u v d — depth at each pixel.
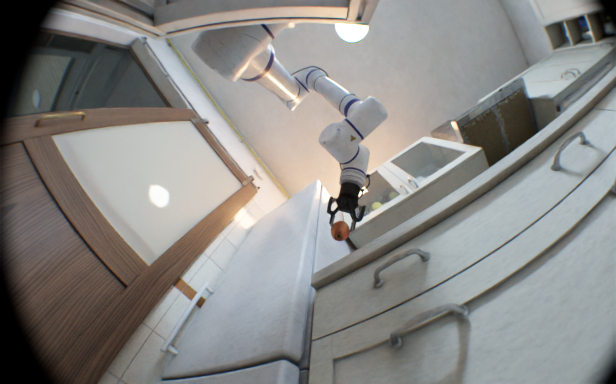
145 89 1.934
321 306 0.425
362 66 1.915
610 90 0.269
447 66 1.879
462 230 0.354
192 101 1.583
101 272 0.465
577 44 0.936
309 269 0.576
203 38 0.388
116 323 0.423
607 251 0.146
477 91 1.962
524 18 1.402
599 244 0.160
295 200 1.261
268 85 0.706
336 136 0.626
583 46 0.872
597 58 0.665
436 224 0.416
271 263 0.683
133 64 1.800
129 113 0.851
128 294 0.507
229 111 2.083
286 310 0.418
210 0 0.228
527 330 0.169
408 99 2.033
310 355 0.362
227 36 0.391
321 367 0.296
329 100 0.792
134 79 1.873
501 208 0.327
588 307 0.130
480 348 0.192
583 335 0.116
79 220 0.459
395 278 0.368
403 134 2.179
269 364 0.311
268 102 2.055
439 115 2.087
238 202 1.387
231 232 1.208
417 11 1.668
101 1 0.131
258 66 0.522
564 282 0.172
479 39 1.732
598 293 0.129
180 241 0.817
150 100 1.990
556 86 0.838
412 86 1.979
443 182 0.991
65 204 0.429
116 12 0.161
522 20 1.442
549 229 0.230
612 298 0.111
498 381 0.149
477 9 1.595
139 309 0.513
